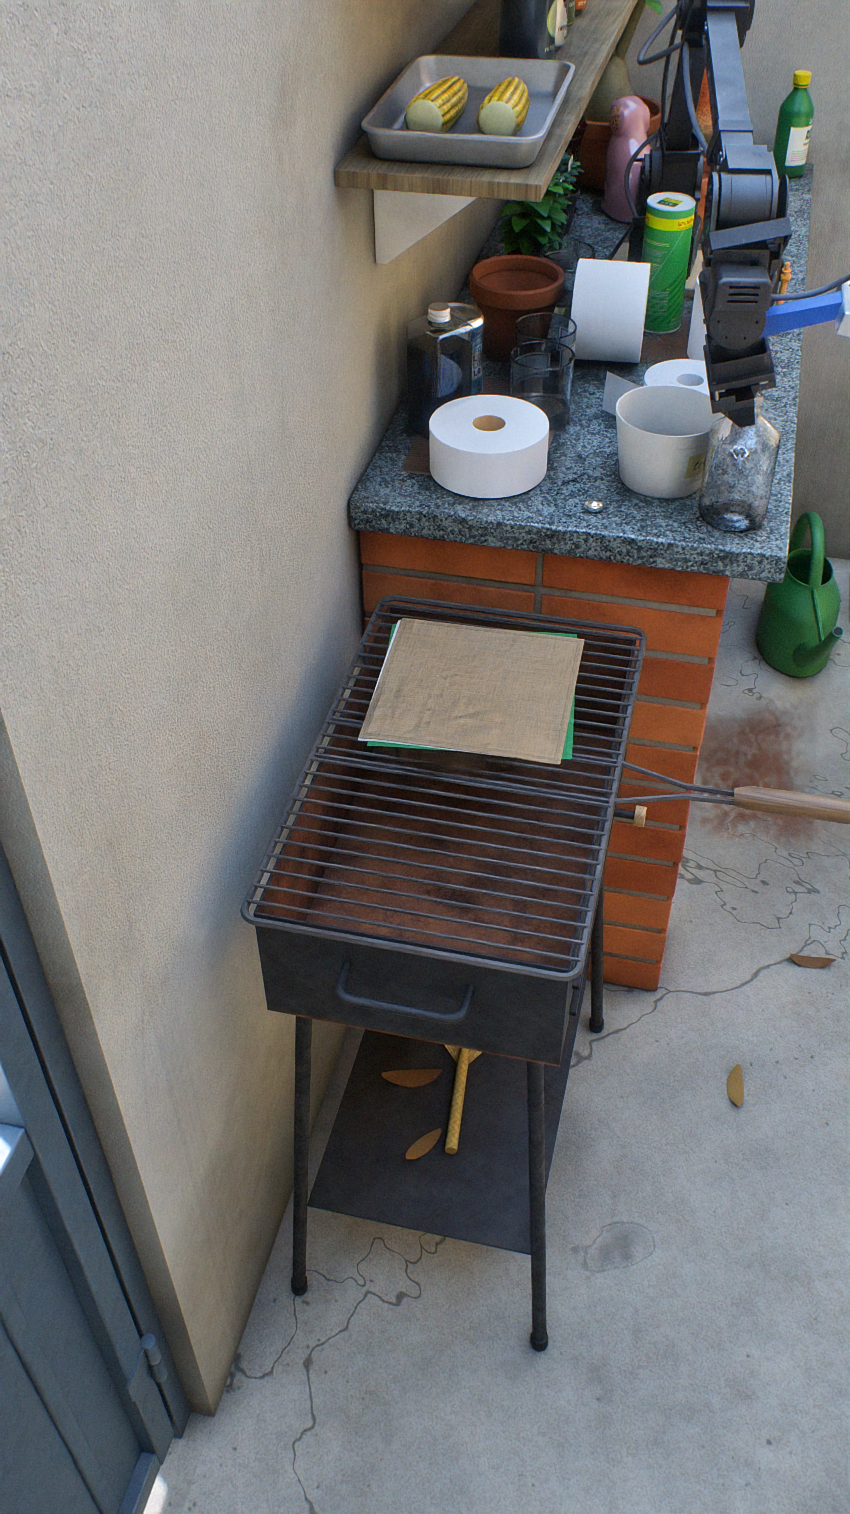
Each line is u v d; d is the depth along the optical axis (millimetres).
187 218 1016
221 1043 1432
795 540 2744
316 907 1443
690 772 1787
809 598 2595
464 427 1589
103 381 921
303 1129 1508
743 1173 1879
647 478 1569
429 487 1610
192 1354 1515
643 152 2172
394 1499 1568
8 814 924
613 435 1699
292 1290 1751
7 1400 1144
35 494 853
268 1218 1757
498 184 1315
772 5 2304
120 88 877
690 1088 1983
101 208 878
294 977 1299
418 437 1693
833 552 2996
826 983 2124
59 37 792
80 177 844
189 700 1181
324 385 1431
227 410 1162
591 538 1541
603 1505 1560
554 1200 1852
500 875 1475
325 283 1378
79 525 920
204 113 1015
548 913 1434
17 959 995
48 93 790
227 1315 1627
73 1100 1138
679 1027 2065
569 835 1519
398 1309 1739
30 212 792
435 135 1318
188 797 1216
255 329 1198
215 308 1099
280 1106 1728
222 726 1278
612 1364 1683
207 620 1194
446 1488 1576
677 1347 1698
